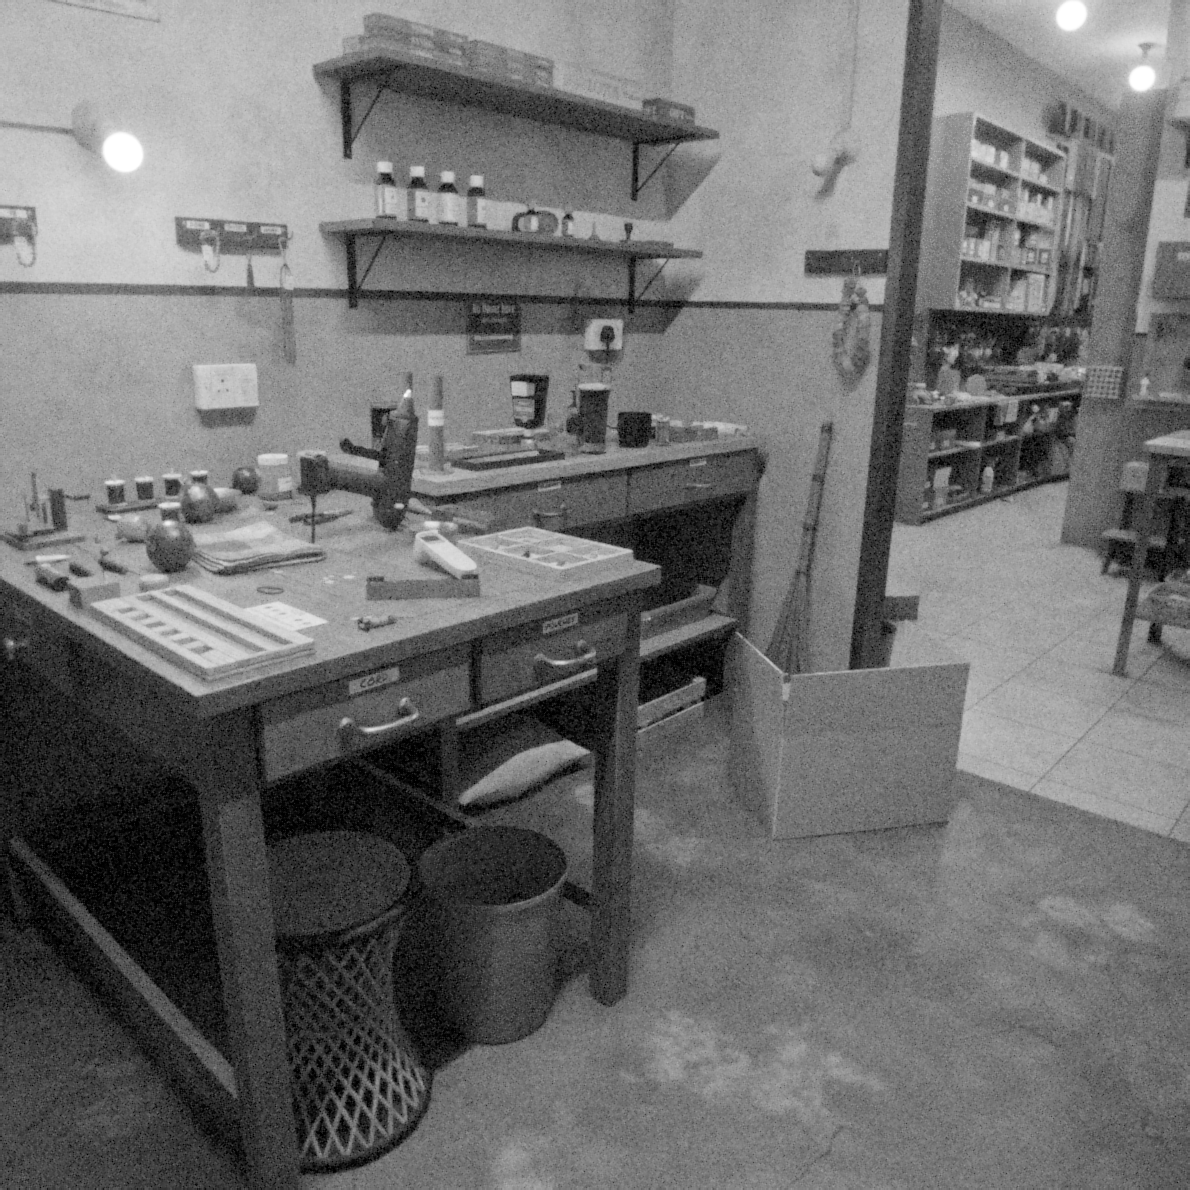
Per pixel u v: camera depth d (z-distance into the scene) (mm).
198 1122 1409
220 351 1966
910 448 5655
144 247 1809
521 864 1721
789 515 2824
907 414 5626
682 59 2760
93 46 1666
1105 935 1897
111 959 1464
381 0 2061
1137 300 4894
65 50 1634
